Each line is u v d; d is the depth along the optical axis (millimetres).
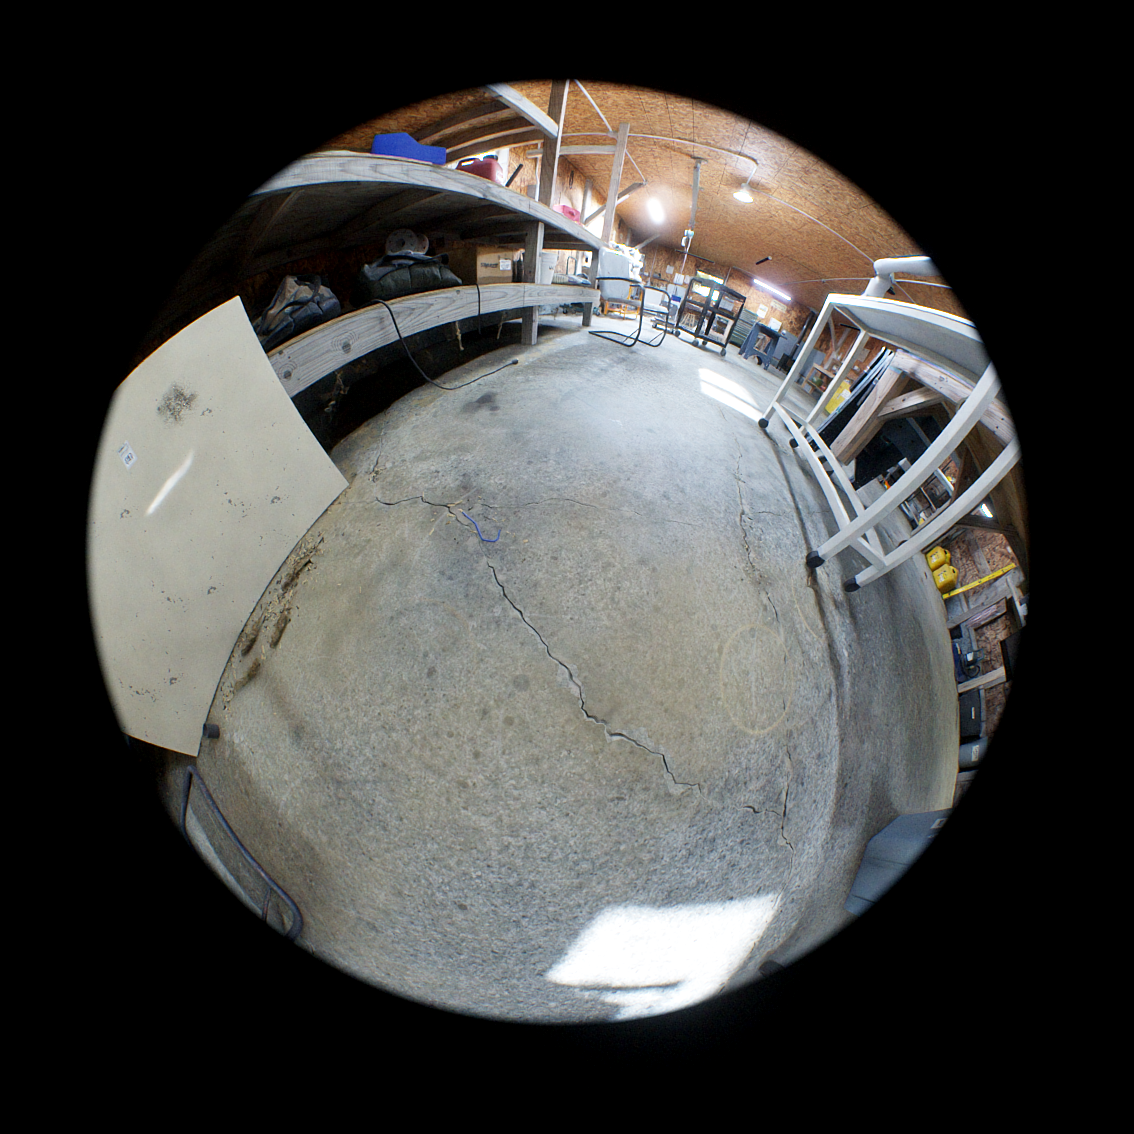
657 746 349
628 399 1004
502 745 337
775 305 3625
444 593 467
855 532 412
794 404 2081
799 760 299
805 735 331
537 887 186
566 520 589
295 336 290
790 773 286
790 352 4283
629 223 2635
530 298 1048
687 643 456
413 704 350
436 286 593
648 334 2383
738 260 2620
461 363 1152
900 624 504
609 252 1173
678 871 197
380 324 481
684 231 2249
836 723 332
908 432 434
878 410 481
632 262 2260
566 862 222
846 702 359
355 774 253
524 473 662
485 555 521
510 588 488
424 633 421
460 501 588
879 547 434
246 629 325
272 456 346
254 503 330
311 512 497
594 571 525
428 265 482
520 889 181
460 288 639
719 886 154
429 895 140
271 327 209
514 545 540
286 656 331
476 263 743
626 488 669
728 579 546
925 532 239
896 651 431
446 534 539
